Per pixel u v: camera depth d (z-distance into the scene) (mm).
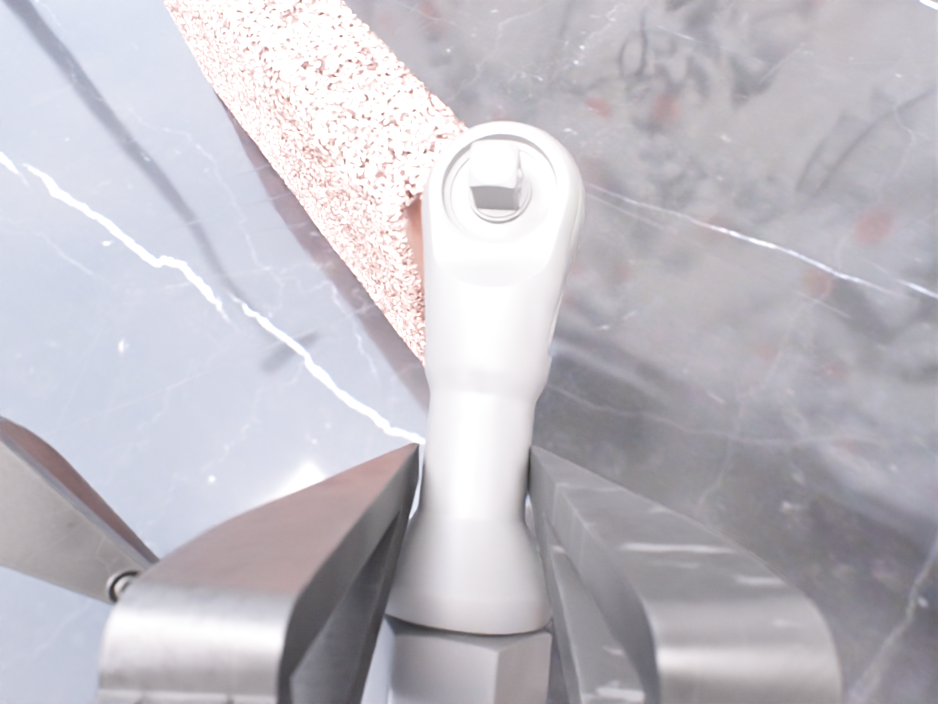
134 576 113
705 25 368
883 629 225
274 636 67
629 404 269
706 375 272
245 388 285
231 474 268
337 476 113
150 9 412
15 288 319
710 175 320
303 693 97
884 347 272
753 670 66
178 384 289
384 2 399
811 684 66
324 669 100
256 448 272
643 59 360
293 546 82
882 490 246
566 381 275
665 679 65
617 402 269
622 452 260
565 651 108
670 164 325
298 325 298
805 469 251
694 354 277
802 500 246
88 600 249
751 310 284
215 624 67
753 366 272
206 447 274
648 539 88
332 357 289
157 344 299
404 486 128
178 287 313
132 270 319
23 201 345
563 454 261
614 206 315
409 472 132
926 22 356
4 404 290
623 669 101
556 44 370
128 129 365
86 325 306
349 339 293
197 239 325
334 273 310
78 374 295
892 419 258
